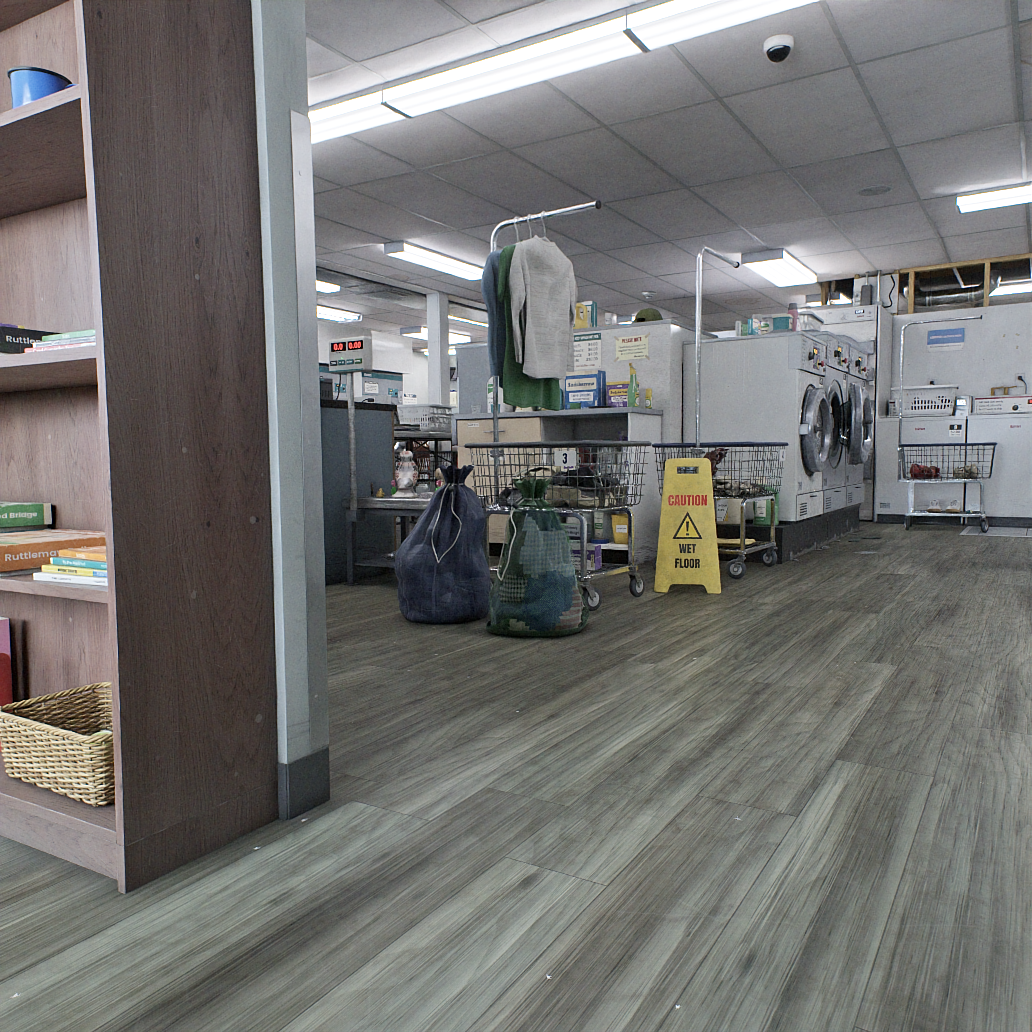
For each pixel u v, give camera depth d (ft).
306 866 4.342
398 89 12.846
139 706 4.137
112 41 3.950
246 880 4.214
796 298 31.235
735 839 4.588
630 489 15.716
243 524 4.637
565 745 6.076
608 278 27.195
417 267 25.322
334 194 18.331
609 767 5.643
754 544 15.004
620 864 4.318
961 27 11.638
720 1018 3.160
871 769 5.588
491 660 8.619
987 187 18.627
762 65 12.565
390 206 19.215
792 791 5.230
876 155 16.439
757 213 20.142
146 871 4.203
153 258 4.139
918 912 3.875
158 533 4.196
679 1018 3.160
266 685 4.808
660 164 16.672
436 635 9.858
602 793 5.214
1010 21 11.532
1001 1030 3.111
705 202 19.182
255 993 3.339
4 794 4.624
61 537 5.062
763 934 3.696
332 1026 3.140
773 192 18.564
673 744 6.078
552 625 9.592
